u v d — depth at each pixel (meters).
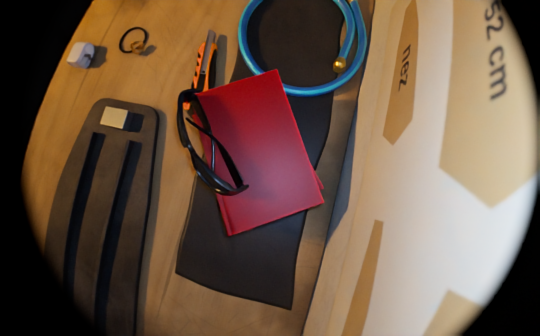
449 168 0.129
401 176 0.185
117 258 0.352
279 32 0.448
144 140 0.392
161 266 0.363
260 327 0.346
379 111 0.278
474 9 0.129
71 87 0.425
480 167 0.105
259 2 0.451
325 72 0.432
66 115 0.413
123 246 0.357
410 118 0.195
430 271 0.119
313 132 0.409
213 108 0.318
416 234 0.143
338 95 0.424
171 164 0.397
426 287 0.117
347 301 0.214
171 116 0.414
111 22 0.456
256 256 0.368
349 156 0.383
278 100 0.322
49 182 0.387
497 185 0.091
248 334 0.343
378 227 0.200
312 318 0.325
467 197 0.109
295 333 0.344
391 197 0.192
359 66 0.422
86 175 0.379
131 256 0.354
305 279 0.362
